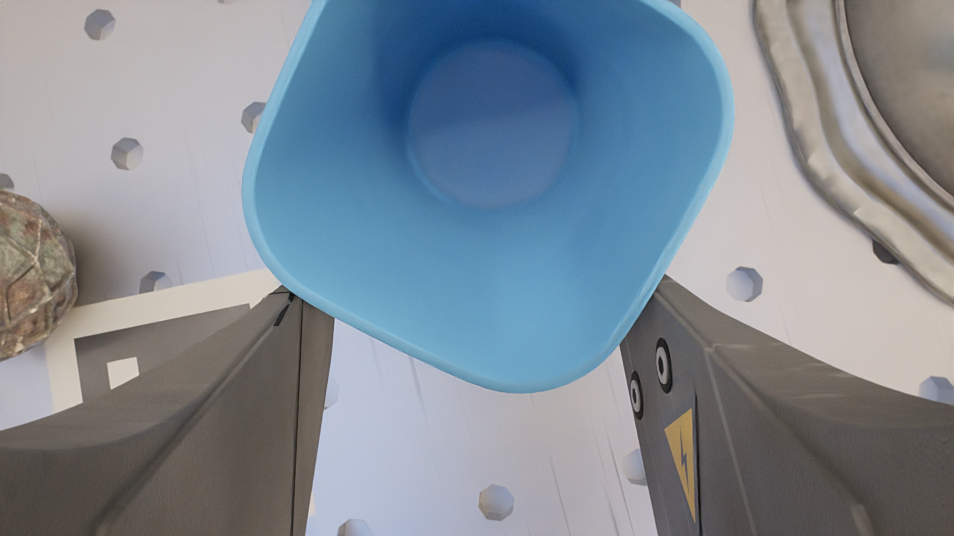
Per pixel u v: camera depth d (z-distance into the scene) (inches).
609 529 10.95
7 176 12.34
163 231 11.80
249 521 4.09
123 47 12.10
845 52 10.71
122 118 12.00
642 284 4.85
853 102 10.78
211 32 12.02
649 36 5.07
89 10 12.20
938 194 10.45
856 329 10.94
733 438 3.66
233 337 4.28
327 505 11.26
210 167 11.83
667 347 4.65
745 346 3.95
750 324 11.05
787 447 3.07
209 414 3.49
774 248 11.12
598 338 5.05
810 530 2.92
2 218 10.17
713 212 11.23
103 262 11.82
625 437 11.04
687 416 4.33
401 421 11.29
